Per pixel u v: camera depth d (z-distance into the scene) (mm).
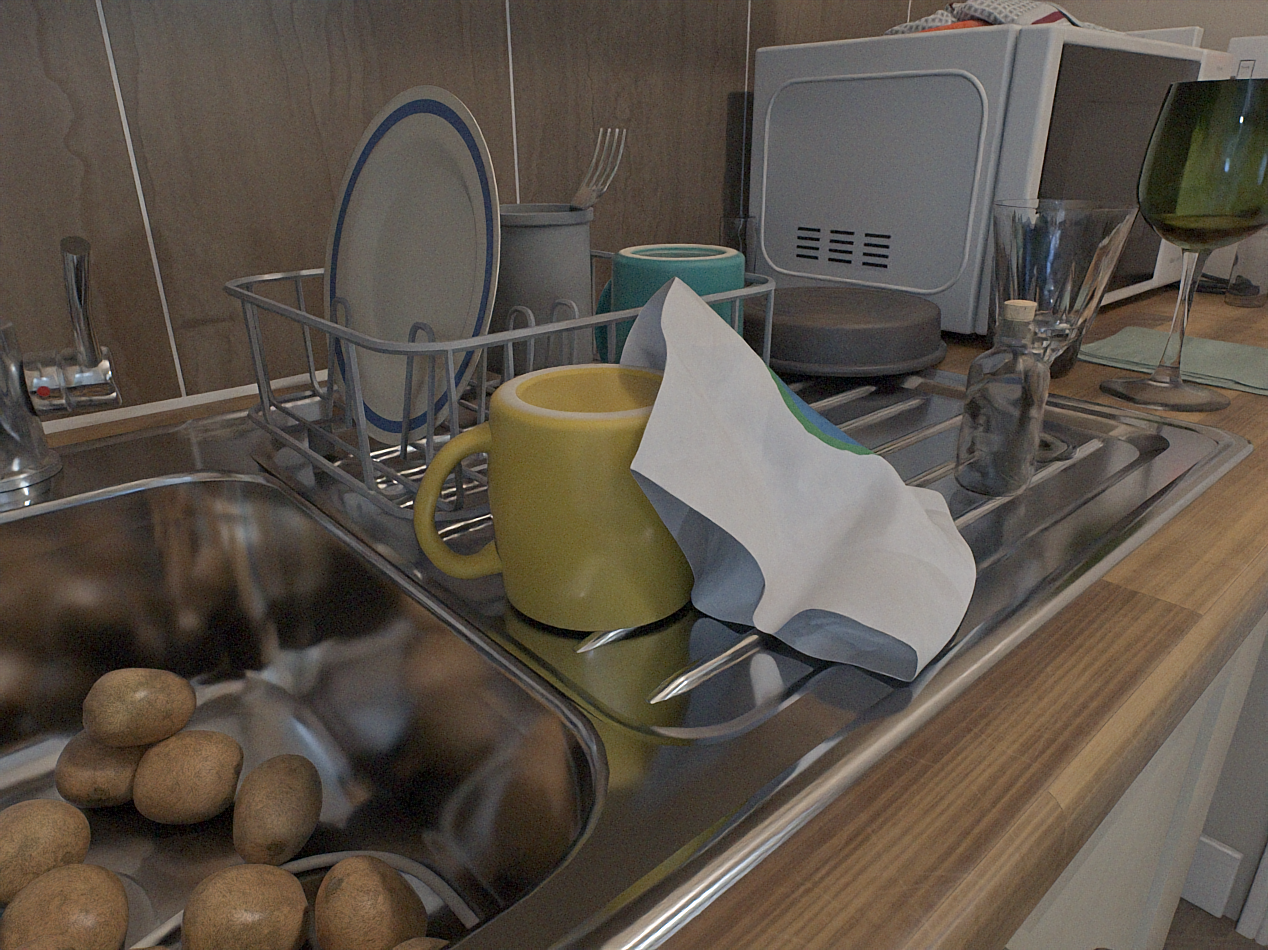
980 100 692
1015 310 422
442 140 427
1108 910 501
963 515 428
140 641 491
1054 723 278
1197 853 1235
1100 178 788
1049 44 644
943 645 311
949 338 791
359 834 423
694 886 213
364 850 415
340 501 459
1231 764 1182
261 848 391
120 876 403
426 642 359
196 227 586
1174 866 593
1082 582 357
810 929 207
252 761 476
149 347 587
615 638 333
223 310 613
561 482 307
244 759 478
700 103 864
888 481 364
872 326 649
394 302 485
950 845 231
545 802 309
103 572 470
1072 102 689
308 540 446
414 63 656
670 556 329
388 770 426
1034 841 237
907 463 506
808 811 239
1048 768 258
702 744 266
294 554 469
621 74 789
